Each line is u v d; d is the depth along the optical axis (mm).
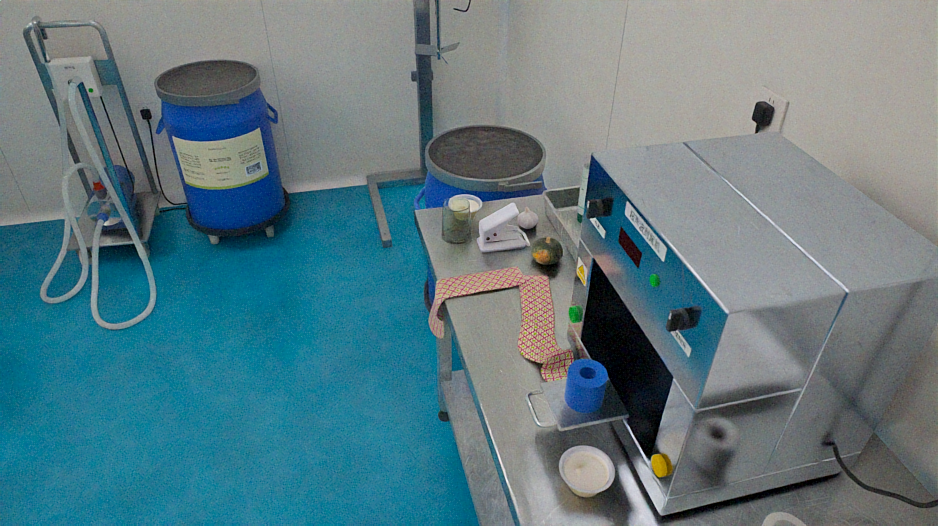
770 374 831
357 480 1902
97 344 2325
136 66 2695
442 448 1997
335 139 3106
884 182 1096
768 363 816
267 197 2714
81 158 2858
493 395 1184
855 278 789
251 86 2466
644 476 1018
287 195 2901
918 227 1045
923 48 992
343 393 2164
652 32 1752
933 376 1057
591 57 2148
